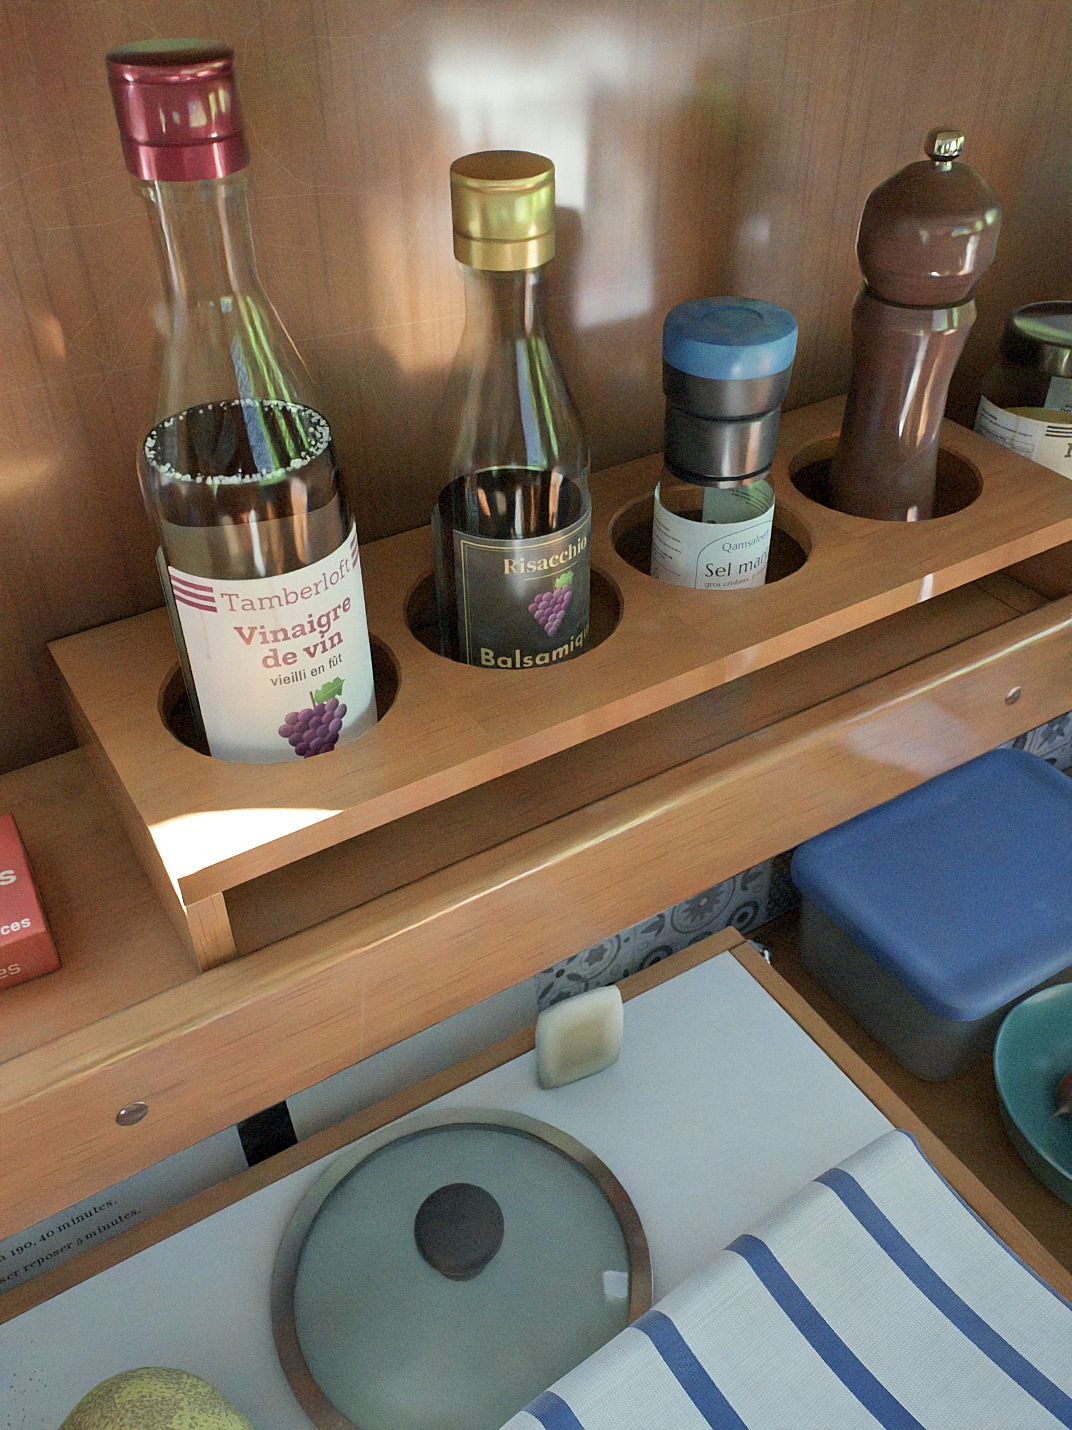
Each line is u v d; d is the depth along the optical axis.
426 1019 0.435
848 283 0.577
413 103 0.425
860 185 0.549
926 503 0.541
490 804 0.461
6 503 0.425
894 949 0.721
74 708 0.450
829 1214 0.495
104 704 0.429
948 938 0.731
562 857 0.428
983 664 0.509
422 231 0.452
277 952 0.392
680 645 0.452
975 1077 0.759
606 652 0.449
